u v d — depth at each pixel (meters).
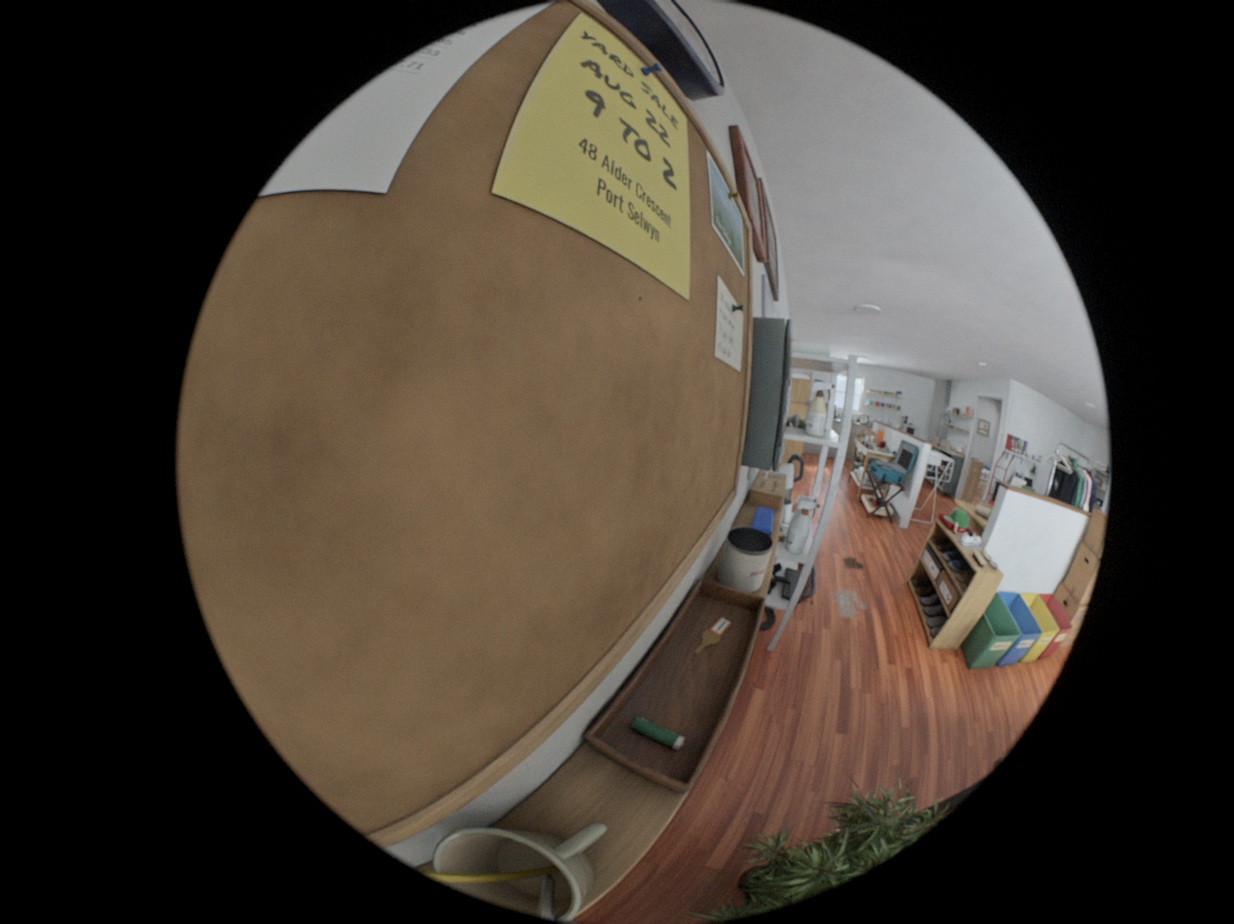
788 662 1.104
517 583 0.081
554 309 0.075
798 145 0.412
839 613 1.375
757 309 0.481
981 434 3.261
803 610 1.468
